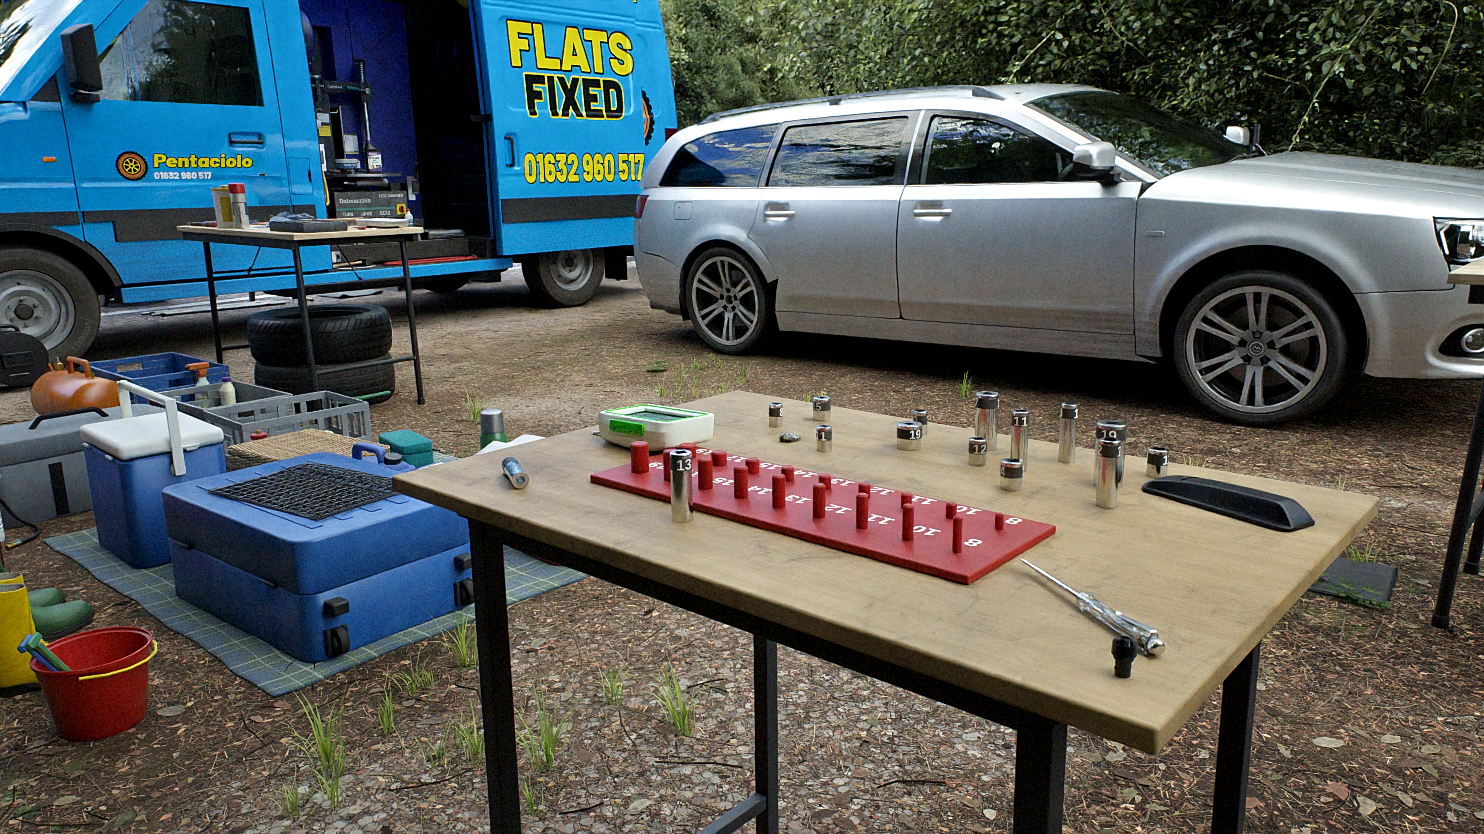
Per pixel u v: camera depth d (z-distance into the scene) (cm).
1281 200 412.6
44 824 181.5
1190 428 431.8
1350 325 410.2
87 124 569.4
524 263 815.9
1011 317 492.2
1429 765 192.6
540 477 109.3
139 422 311.5
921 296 520.3
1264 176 430.4
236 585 251.5
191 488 270.2
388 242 743.5
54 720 208.1
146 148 591.6
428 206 914.1
